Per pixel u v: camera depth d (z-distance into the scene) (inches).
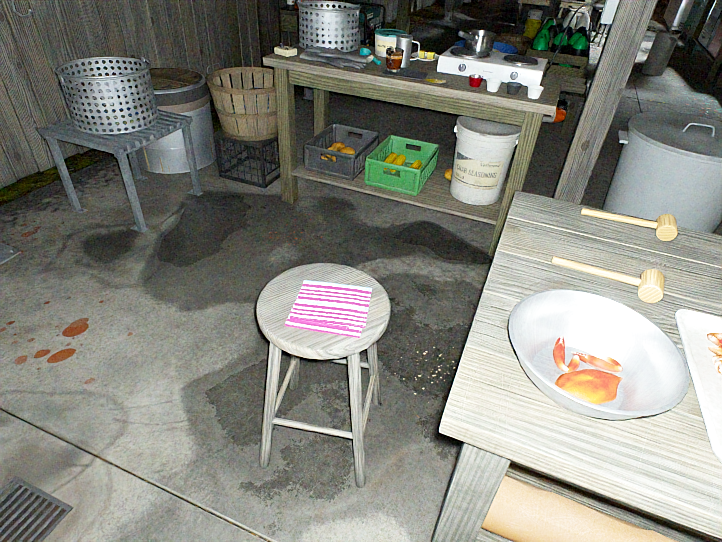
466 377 27.21
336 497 52.72
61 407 60.02
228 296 78.88
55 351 67.32
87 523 49.08
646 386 25.93
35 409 59.58
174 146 109.77
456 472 29.22
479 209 91.60
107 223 94.54
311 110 155.15
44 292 77.15
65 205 99.14
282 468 55.11
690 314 31.50
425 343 72.66
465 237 97.78
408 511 51.92
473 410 25.39
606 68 82.95
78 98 81.44
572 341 29.46
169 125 91.50
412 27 284.08
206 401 61.96
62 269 82.14
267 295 46.30
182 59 137.59
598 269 35.30
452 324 76.43
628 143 79.06
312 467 55.41
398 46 84.08
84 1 105.70
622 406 25.77
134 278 81.27
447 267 88.95
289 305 45.30
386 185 95.54
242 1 155.28
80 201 100.78
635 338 27.81
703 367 28.67
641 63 239.53
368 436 59.13
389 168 92.82
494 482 28.28
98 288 78.68
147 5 111.43
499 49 176.13
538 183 120.38
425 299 81.09
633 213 79.99
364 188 95.98
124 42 118.48
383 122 149.85
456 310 79.24
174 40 132.88
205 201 103.72
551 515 39.64
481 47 84.15
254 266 85.88
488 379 27.18
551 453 23.57
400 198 93.51
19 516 49.54
